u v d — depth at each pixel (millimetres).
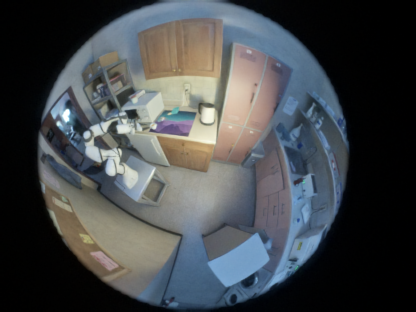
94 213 470
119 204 1321
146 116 994
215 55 470
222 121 1022
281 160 904
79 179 634
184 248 991
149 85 1049
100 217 495
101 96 815
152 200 1425
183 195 1486
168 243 699
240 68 498
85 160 1850
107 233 346
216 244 664
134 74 887
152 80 980
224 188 1531
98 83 848
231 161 1657
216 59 500
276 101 596
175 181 1619
